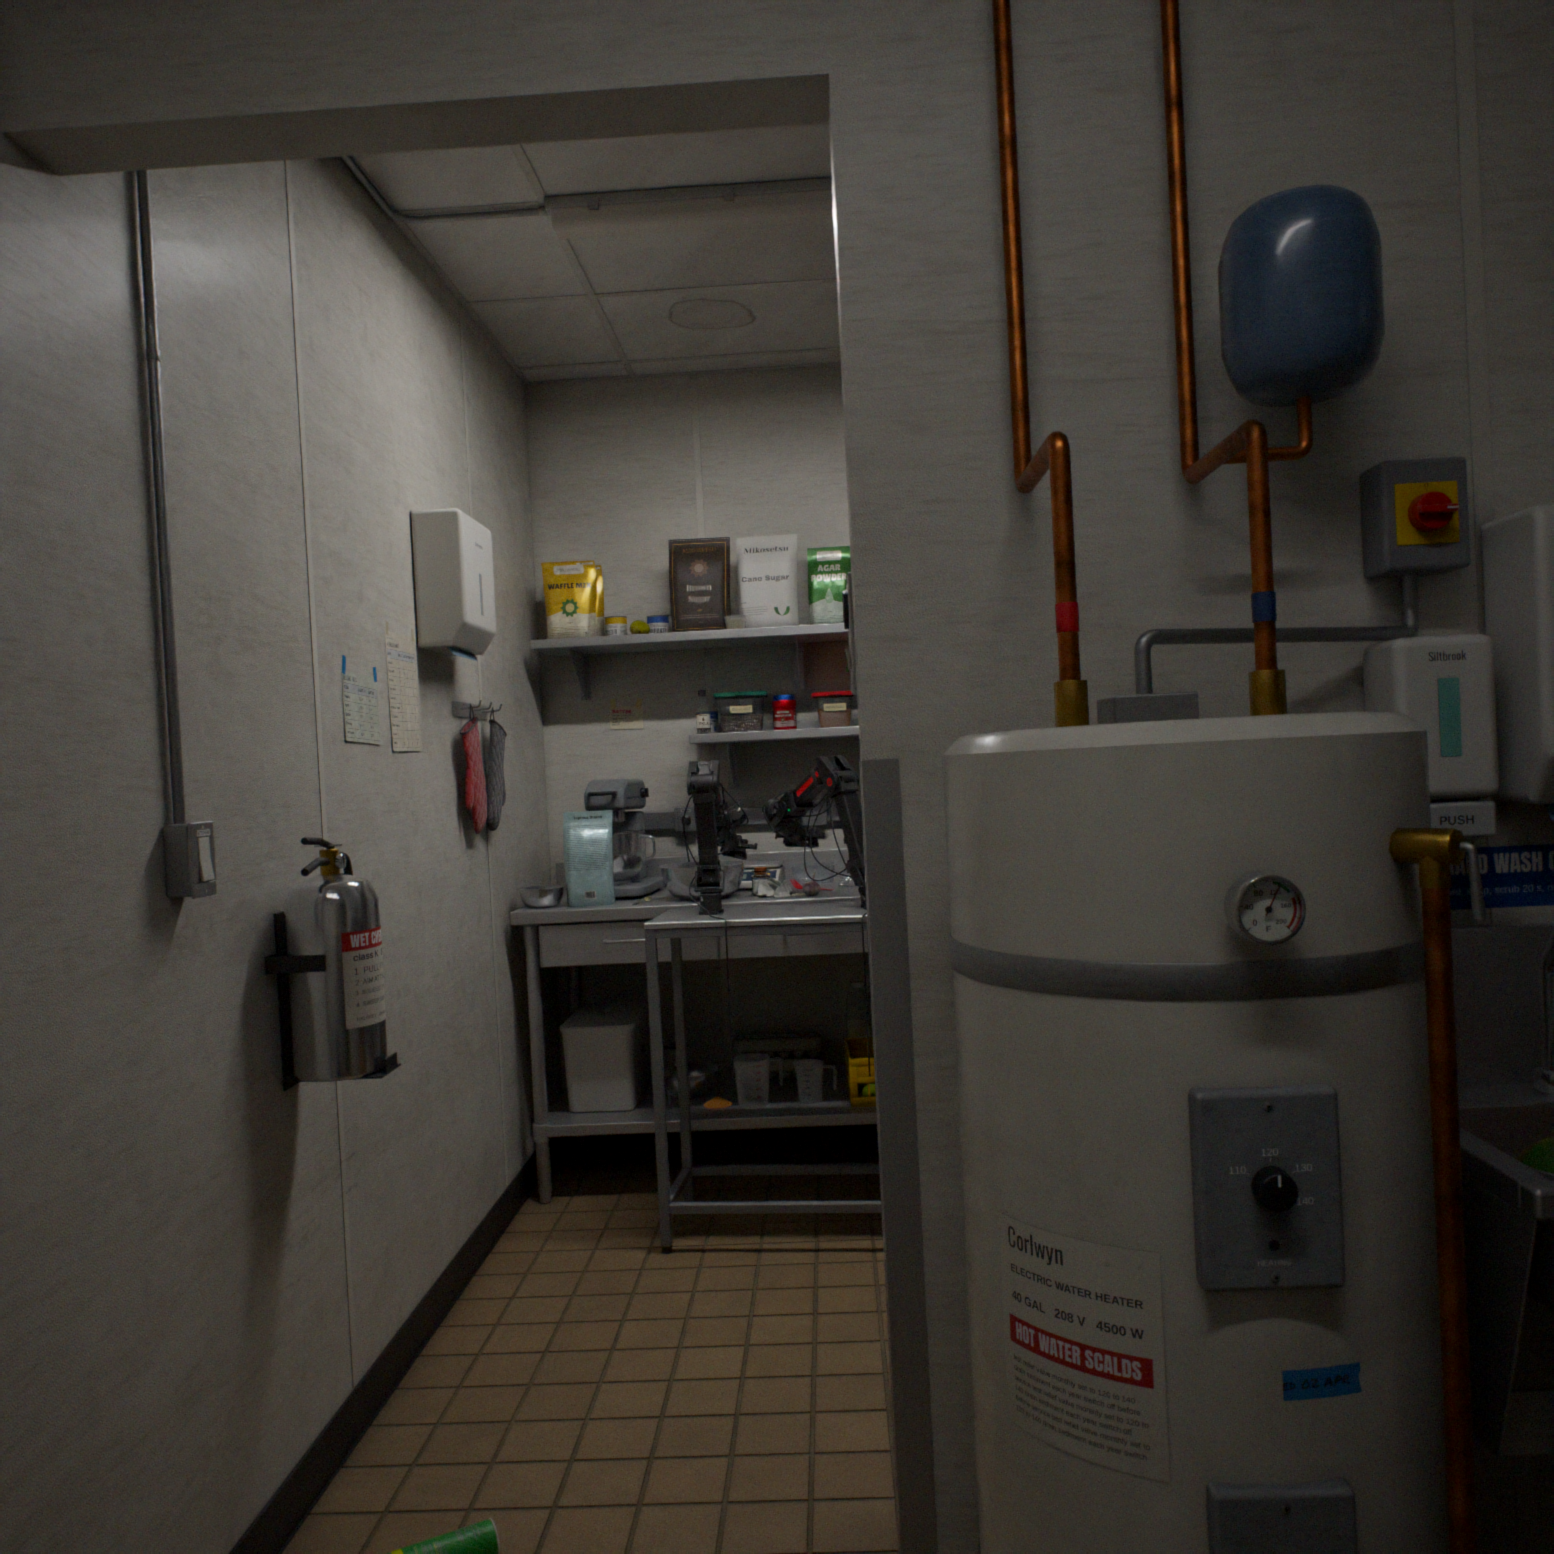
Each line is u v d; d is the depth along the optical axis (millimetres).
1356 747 1090
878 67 1566
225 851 2107
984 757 1200
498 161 2876
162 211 2004
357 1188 2601
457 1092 3306
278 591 2364
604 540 4496
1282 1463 1080
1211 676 1563
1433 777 1455
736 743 4486
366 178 2901
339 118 1616
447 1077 3228
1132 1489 1117
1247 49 1549
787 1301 3080
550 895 3881
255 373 2312
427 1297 2974
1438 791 1456
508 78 1583
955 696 1575
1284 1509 1066
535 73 1582
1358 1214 1089
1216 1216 1066
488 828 3644
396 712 2974
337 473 2686
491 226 3210
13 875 1560
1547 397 1543
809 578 4382
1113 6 1554
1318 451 1554
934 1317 1589
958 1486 1591
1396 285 1547
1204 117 1552
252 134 1645
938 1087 1584
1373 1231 1094
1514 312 1542
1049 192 1561
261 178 2379
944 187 1565
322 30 1591
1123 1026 1105
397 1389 2735
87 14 1602
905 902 1580
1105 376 1562
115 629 1812
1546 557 1418
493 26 1583
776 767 4487
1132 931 1098
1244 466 1557
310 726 2480
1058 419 1565
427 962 3116
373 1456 2462
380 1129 2746
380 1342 2685
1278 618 1559
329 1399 2413
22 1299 1537
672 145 2842
